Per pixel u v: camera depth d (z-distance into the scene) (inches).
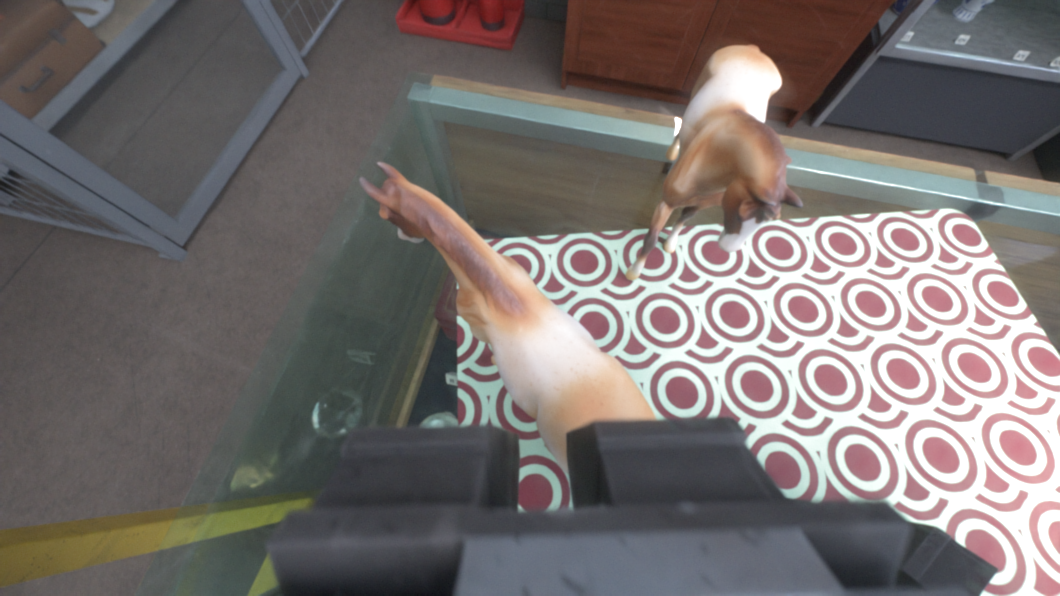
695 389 11.44
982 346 12.04
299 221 56.93
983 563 6.05
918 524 6.70
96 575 39.66
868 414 11.20
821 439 10.91
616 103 67.14
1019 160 62.82
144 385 47.30
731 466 2.41
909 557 6.37
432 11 70.71
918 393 11.45
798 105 60.58
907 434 10.99
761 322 12.29
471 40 72.07
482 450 2.61
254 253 54.73
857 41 51.10
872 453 10.78
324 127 64.32
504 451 3.68
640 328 12.18
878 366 11.76
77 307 51.26
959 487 10.46
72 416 45.80
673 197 9.89
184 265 53.88
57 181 39.63
